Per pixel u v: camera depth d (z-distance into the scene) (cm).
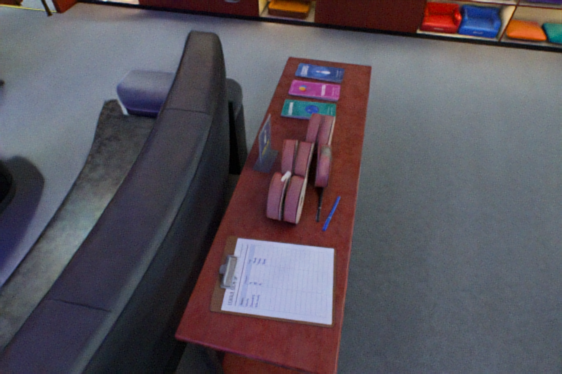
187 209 95.9
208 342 85.5
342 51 322.1
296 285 94.4
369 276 178.7
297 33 344.8
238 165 216.4
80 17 371.1
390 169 226.5
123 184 98.5
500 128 251.5
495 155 234.0
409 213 203.9
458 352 155.1
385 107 268.2
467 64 306.3
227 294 93.0
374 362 152.8
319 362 82.4
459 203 208.3
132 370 83.9
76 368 68.0
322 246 102.2
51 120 261.2
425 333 160.5
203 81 129.4
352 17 335.4
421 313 166.4
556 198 210.2
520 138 244.5
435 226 198.0
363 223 199.7
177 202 94.3
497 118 258.7
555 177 221.0
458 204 207.9
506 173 223.5
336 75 158.5
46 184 220.5
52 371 67.0
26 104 274.1
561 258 184.5
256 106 270.2
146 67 307.2
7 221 202.5
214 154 113.6
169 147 106.7
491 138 244.8
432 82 289.1
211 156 111.0
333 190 116.2
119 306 76.1
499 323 163.1
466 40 328.2
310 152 108.9
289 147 109.6
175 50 325.6
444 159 231.9
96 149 176.0
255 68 304.8
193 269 108.4
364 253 187.3
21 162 233.2
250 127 254.3
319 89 151.2
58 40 339.5
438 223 199.3
